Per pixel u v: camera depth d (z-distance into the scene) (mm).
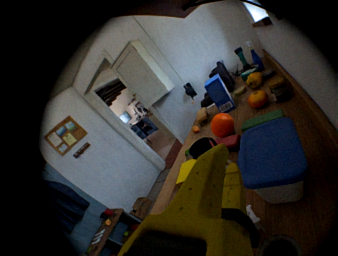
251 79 753
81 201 1582
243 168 270
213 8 1034
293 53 339
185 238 52
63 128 1747
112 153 2274
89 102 2111
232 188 98
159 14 251
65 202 1472
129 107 6190
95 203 1840
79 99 2032
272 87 520
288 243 159
